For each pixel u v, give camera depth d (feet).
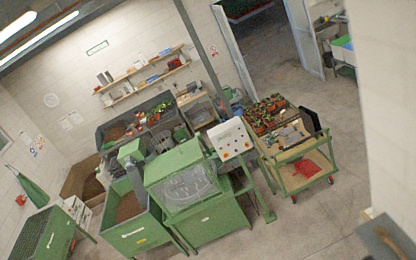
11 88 14.883
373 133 3.315
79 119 16.615
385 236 3.502
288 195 9.251
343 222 8.355
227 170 9.585
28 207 12.564
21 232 10.816
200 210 8.775
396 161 3.040
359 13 2.473
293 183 9.518
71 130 16.869
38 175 14.414
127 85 15.444
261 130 9.937
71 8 5.036
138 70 15.043
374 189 4.012
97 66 15.302
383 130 3.045
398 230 3.578
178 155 8.420
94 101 16.255
